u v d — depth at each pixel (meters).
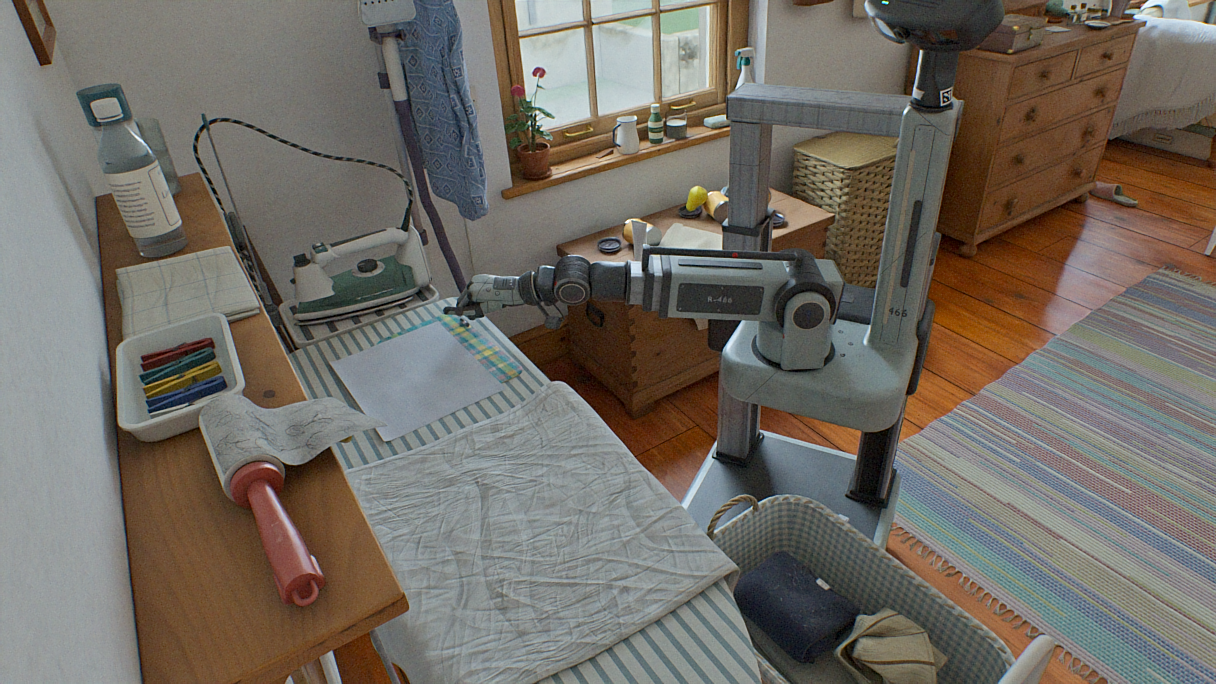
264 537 0.525
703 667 0.795
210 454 0.606
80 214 0.996
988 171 3.049
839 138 2.912
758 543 1.297
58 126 1.107
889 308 1.363
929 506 2.077
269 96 1.875
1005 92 2.871
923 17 1.048
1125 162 4.167
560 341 2.765
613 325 2.375
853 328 1.480
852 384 1.328
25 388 0.471
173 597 0.518
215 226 1.084
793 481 1.839
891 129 1.310
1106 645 1.682
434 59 1.782
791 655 1.082
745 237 1.558
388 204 2.181
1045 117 3.126
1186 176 3.960
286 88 1.889
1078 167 3.504
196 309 0.846
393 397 1.233
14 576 0.341
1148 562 1.868
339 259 2.169
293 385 0.731
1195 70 3.782
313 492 0.602
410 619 0.858
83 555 0.454
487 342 1.359
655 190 2.734
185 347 0.776
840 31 2.912
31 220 0.678
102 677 0.401
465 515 0.998
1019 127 3.040
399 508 1.016
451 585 0.901
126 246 1.042
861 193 2.786
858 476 1.745
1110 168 4.103
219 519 0.581
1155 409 2.364
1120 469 2.150
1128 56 3.318
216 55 1.769
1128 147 4.364
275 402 0.709
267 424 0.643
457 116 1.780
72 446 0.526
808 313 1.283
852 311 1.516
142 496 0.607
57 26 1.572
